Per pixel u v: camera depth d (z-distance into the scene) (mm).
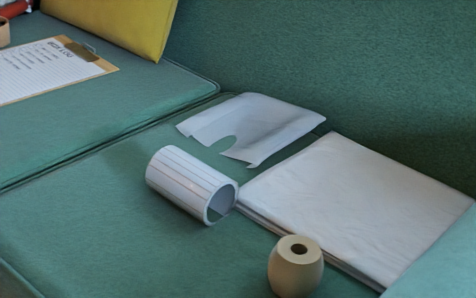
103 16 1477
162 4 1434
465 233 775
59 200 1038
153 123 1282
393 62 1234
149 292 891
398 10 1208
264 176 1123
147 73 1437
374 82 1268
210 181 995
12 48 1471
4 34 1463
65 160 1158
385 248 994
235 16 1447
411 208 1087
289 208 1055
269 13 1388
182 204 1017
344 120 1330
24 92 1309
